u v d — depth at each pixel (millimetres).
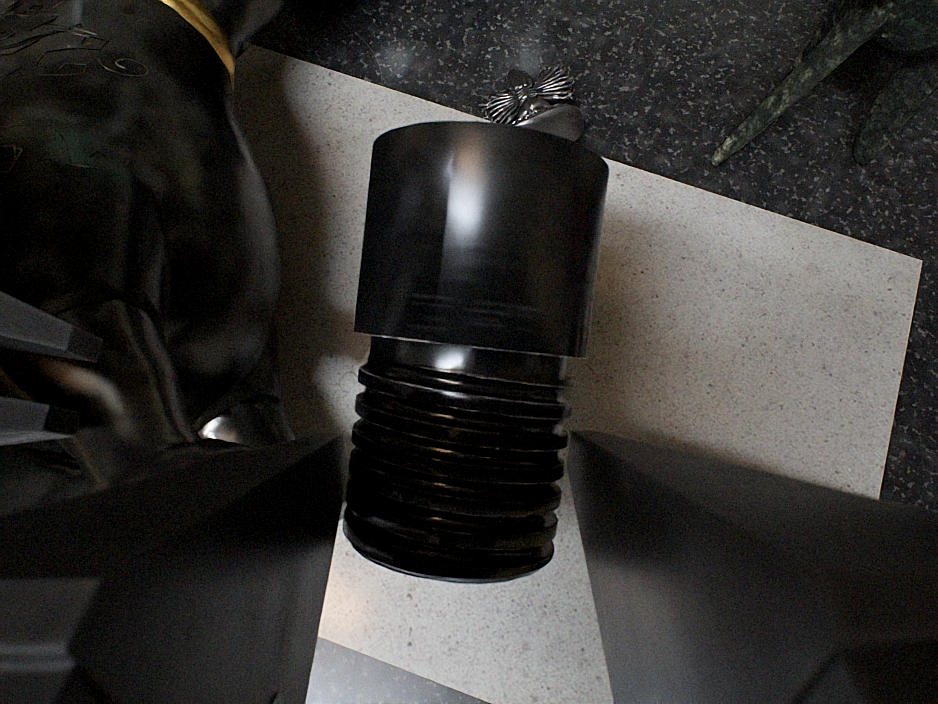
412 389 111
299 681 93
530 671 242
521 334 108
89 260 141
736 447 265
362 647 243
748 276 285
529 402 113
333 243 285
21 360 133
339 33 316
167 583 51
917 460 268
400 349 115
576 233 113
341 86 306
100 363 134
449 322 107
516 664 243
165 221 166
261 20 255
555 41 318
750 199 297
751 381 272
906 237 294
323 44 315
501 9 322
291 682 89
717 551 58
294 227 287
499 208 106
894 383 273
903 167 303
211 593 60
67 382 132
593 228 118
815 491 68
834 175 301
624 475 90
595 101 309
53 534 53
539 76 312
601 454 104
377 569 250
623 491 91
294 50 313
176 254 168
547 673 242
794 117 309
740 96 311
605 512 102
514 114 292
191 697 56
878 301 283
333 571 250
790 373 274
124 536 52
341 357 272
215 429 212
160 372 141
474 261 106
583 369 272
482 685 241
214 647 61
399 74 311
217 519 62
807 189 299
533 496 118
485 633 245
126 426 131
